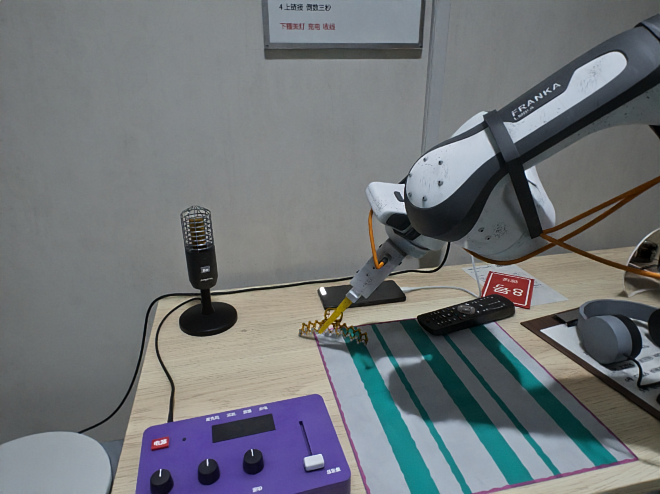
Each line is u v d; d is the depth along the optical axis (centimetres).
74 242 82.4
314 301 84.8
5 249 80.1
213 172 83.2
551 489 48.0
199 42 74.6
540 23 86.2
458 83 87.1
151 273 87.8
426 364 67.3
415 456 51.8
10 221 78.6
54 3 68.3
